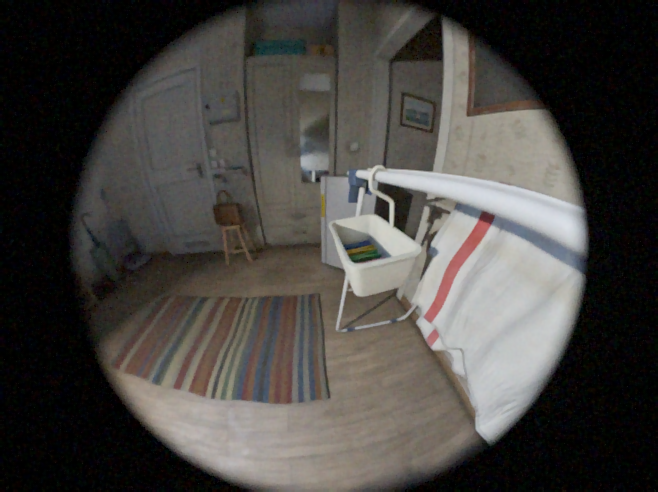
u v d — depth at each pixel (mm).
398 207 1746
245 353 708
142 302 878
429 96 1130
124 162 923
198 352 659
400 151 1416
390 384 585
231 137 1144
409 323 896
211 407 437
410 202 1735
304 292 1165
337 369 668
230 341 758
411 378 597
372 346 776
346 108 1177
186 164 1159
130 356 487
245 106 1056
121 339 552
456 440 300
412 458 288
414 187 133
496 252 123
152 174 1097
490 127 347
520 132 253
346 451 347
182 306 926
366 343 795
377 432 404
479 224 149
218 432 352
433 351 700
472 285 154
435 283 233
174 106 862
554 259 71
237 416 432
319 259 1592
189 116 949
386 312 988
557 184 191
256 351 726
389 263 189
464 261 178
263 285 1220
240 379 579
